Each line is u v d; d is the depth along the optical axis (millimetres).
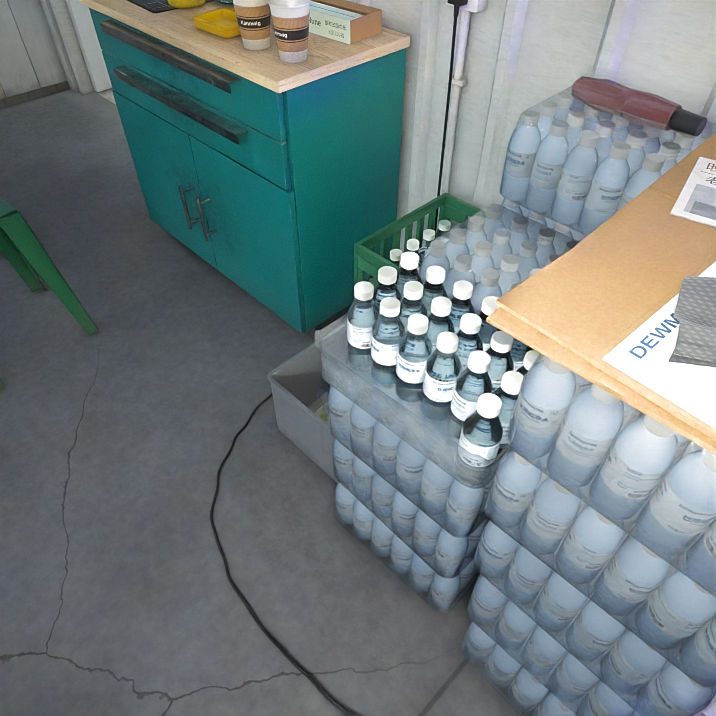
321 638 1205
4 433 1572
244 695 1131
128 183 2504
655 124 972
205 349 1797
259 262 1688
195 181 1721
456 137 1465
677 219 767
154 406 1638
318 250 1575
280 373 1453
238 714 1109
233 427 1587
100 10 1579
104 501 1428
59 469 1492
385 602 1257
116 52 1664
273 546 1346
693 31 987
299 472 1486
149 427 1587
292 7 1168
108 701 1124
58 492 1445
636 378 568
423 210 1499
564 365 596
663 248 721
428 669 1164
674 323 623
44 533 1368
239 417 1611
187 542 1353
